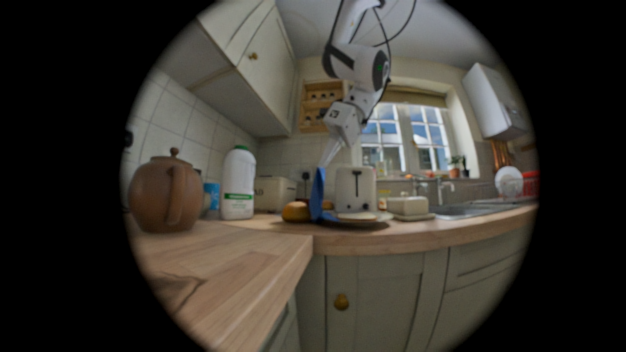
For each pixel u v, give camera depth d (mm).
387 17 641
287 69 771
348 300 239
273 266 109
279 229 257
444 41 698
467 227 198
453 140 1000
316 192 312
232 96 471
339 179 483
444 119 1054
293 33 812
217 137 574
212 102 477
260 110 602
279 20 526
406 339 206
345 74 285
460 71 903
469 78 760
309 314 240
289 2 545
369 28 761
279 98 704
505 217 184
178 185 114
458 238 198
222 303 51
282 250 150
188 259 85
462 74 896
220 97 460
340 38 241
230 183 303
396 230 239
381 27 251
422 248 205
